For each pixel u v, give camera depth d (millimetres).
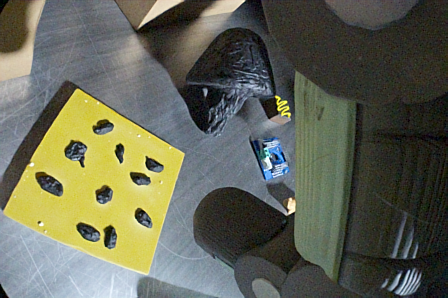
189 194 215
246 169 273
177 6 242
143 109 212
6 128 133
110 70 202
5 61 123
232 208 73
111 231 151
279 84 391
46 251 128
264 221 69
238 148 276
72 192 145
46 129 152
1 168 124
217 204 76
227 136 271
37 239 127
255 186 273
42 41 165
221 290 201
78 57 184
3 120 132
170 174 200
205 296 189
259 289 63
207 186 231
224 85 204
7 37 108
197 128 246
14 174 129
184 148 228
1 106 133
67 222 137
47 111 156
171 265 181
